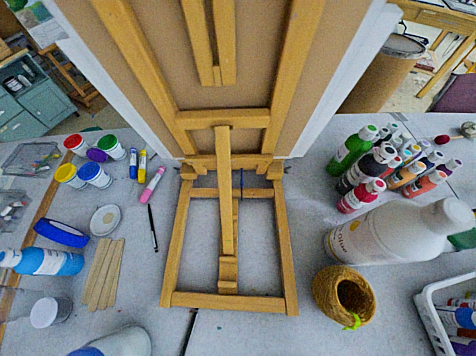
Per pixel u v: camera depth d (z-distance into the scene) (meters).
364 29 0.139
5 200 0.492
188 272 0.356
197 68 0.174
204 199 0.445
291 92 0.192
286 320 0.300
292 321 0.299
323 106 0.232
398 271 0.324
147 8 0.131
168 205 0.443
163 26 0.144
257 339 0.288
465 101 0.612
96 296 0.335
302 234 0.381
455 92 0.580
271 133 0.268
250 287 0.334
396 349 0.260
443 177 0.322
